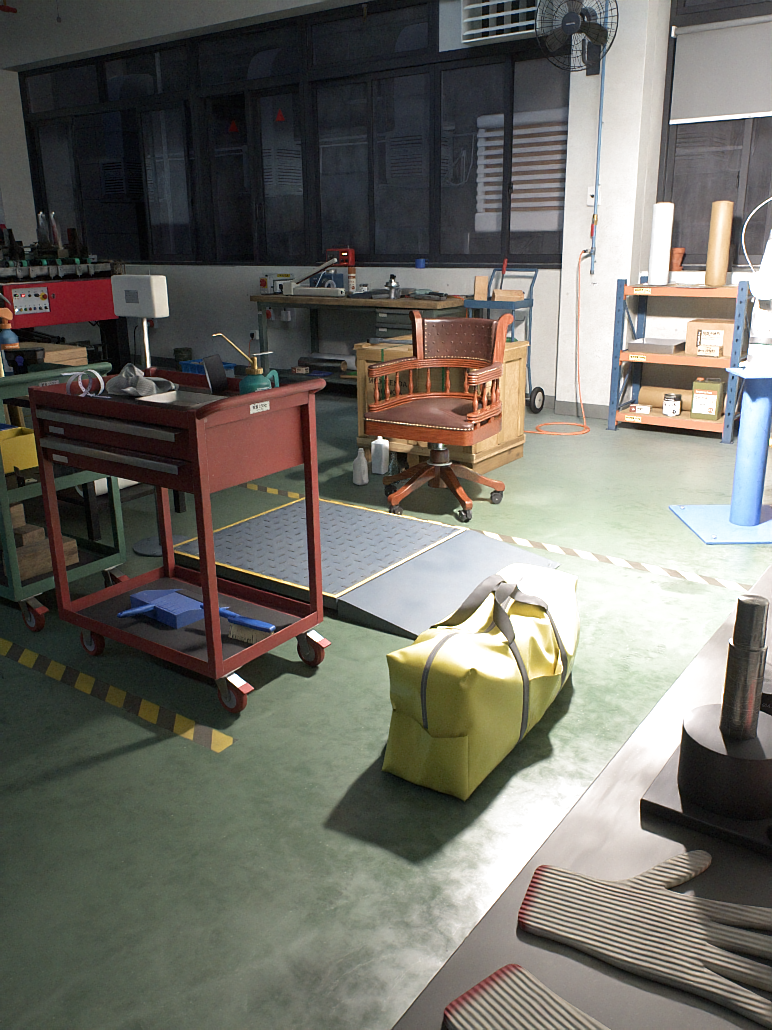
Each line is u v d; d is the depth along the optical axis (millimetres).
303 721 2426
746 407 3792
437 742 2032
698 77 5640
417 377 4825
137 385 2624
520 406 5077
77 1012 1525
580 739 2319
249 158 8021
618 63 5578
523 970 594
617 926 630
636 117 5597
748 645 718
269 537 3695
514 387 5009
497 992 577
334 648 2851
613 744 2294
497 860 1878
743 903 656
